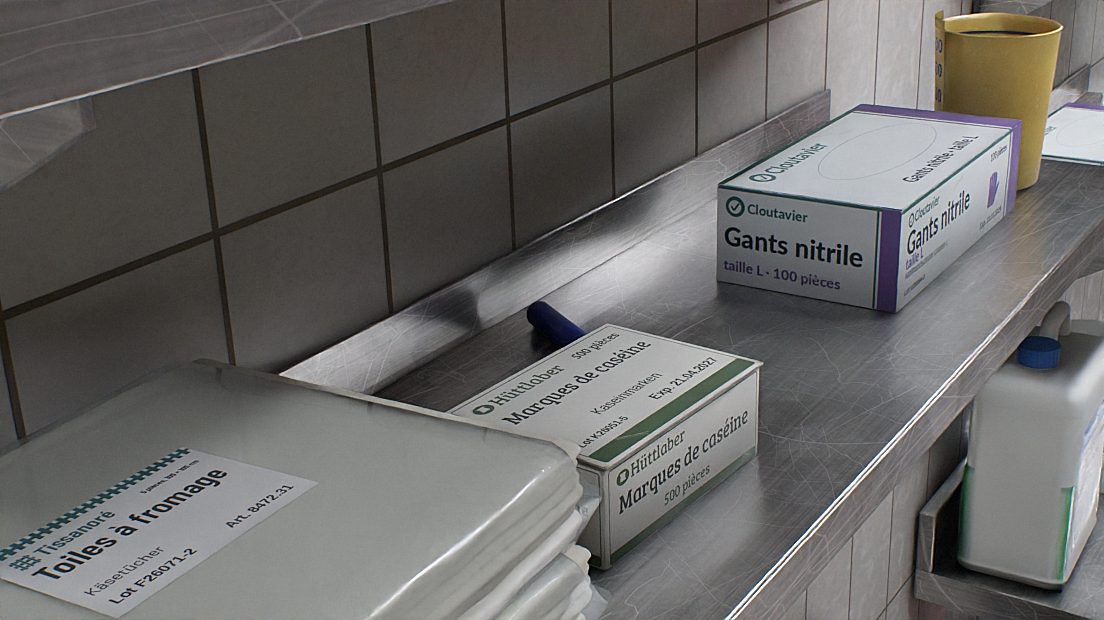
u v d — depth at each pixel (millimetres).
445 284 835
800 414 746
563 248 926
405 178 786
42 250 593
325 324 751
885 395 764
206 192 664
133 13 273
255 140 685
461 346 846
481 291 856
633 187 1002
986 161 972
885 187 889
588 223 947
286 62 693
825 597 1501
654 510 634
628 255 986
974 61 1052
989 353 839
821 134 1013
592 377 675
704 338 845
